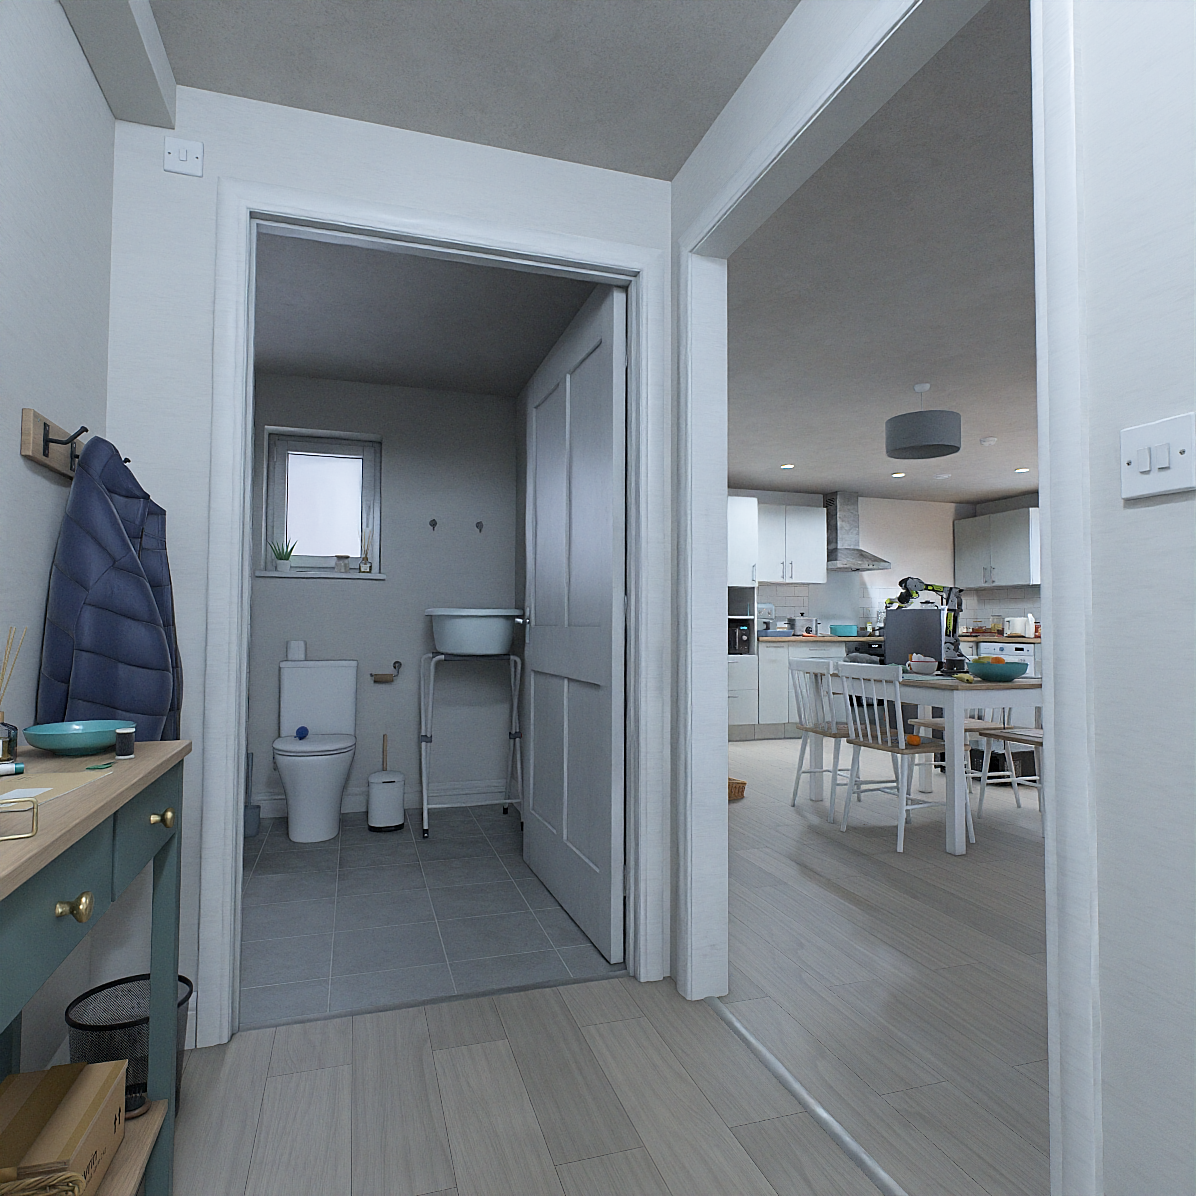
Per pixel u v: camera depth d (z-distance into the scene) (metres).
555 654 2.809
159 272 1.832
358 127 1.985
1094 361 0.947
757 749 6.157
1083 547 0.944
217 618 1.830
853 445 5.517
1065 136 0.974
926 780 4.575
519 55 1.757
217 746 1.820
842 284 2.923
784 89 1.656
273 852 3.315
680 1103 1.588
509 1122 1.524
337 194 1.963
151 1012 1.261
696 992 2.028
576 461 2.656
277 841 3.483
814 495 7.540
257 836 3.563
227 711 1.834
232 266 1.868
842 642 6.879
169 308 1.836
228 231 1.867
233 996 1.852
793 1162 1.415
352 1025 1.889
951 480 6.812
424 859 3.227
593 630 2.416
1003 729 4.142
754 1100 1.599
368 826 3.679
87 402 1.662
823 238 2.578
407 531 4.185
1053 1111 0.971
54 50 1.452
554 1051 1.779
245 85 1.859
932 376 3.990
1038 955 2.314
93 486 1.490
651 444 2.190
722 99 1.900
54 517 1.491
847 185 2.267
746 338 3.477
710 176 2.000
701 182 2.053
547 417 3.019
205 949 1.798
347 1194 1.329
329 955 2.288
